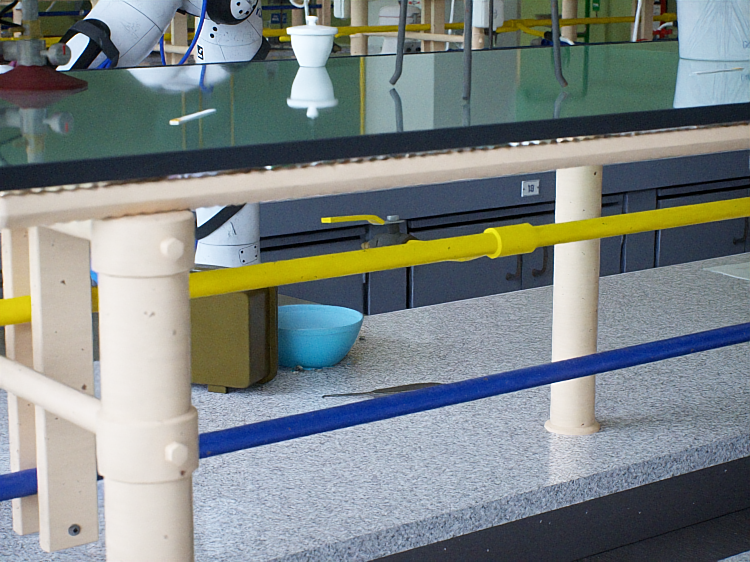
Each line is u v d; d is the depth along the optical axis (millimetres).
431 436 2071
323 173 1087
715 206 1768
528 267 4457
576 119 1220
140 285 1007
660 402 2226
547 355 2472
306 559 1691
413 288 4225
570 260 2044
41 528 1320
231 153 1043
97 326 2934
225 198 1043
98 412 1047
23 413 1336
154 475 1027
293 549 1689
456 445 2035
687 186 4788
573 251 2040
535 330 2628
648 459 1984
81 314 1299
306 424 1479
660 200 4733
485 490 1871
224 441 1428
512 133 1184
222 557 1667
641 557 1947
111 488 1042
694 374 2369
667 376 2357
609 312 2755
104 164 990
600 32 11741
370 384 2309
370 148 1109
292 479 1906
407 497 1847
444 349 2505
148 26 2574
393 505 1820
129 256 1000
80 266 1292
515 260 4424
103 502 1826
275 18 14212
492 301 2834
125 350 1016
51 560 1657
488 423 2127
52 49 1423
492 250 1582
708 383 2321
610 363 1704
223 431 1435
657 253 4765
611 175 4556
